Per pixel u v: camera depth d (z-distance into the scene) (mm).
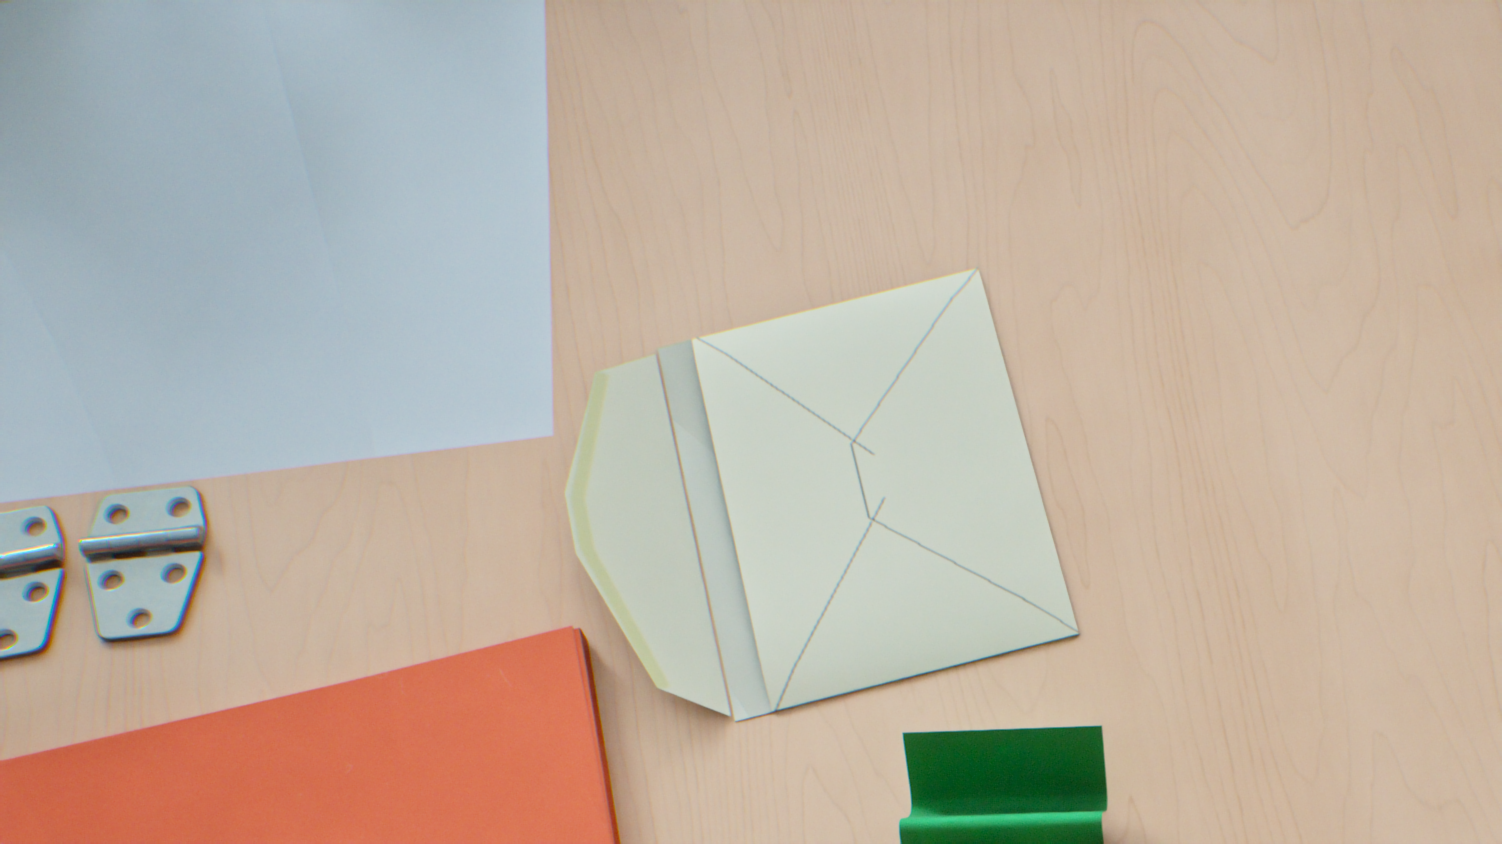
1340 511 800
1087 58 884
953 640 790
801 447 824
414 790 777
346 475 839
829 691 788
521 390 847
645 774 783
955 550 802
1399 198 848
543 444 838
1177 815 761
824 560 805
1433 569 788
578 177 882
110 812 783
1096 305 841
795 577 803
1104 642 788
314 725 790
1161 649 785
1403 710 769
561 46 907
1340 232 844
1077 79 881
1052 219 857
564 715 784
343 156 895
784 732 785
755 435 827
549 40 909
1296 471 808
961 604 794
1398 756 763
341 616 817
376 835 772
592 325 856
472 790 776
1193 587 793
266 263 878
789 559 806
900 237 860
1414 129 859
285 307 869
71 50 925
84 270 883
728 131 885
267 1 927
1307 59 875
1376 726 768
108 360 867
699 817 775
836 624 795
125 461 849
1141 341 834
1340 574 791
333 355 859
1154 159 864
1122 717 777
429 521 829
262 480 841
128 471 847
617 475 816
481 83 903
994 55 888
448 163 889
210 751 789
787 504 815
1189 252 847
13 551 831
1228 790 763
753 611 800
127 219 891
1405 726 767
